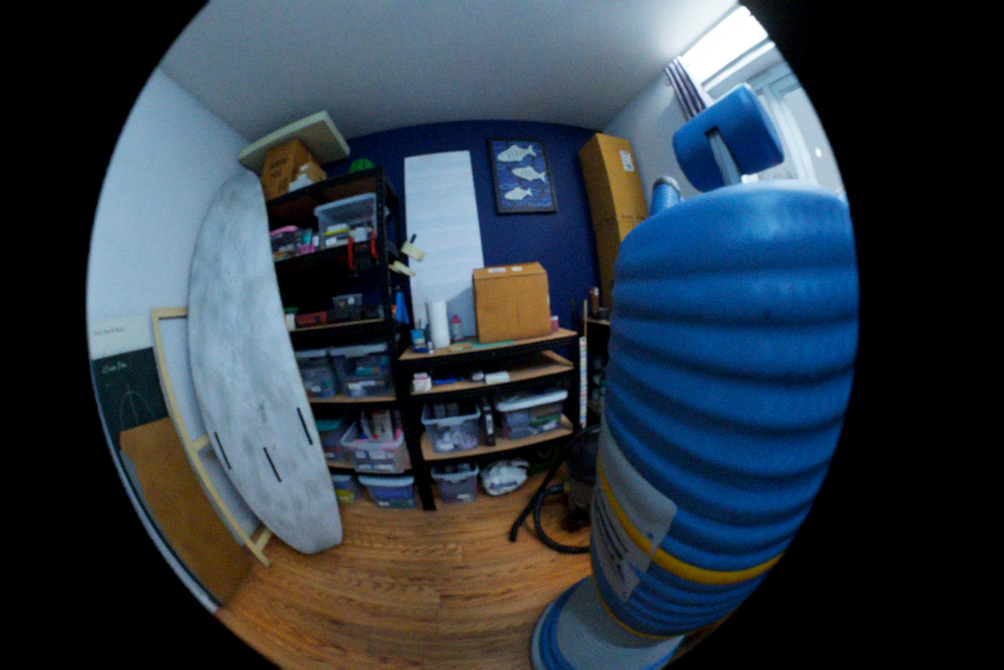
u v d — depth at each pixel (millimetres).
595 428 1021
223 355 680
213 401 594
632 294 218
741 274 91
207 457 576
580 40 790
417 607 518
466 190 1594
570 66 1024
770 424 55
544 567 697
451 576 706
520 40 856
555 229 1716
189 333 569
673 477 124
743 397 82
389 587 610
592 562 242
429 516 1125
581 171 1723
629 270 229
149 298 368
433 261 1557
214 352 650
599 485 264
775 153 83
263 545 537
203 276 669
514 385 1188
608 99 1284
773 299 65
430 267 1554
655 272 179
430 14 647
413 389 1207
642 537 135
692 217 134
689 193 1023
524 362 1457
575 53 903
